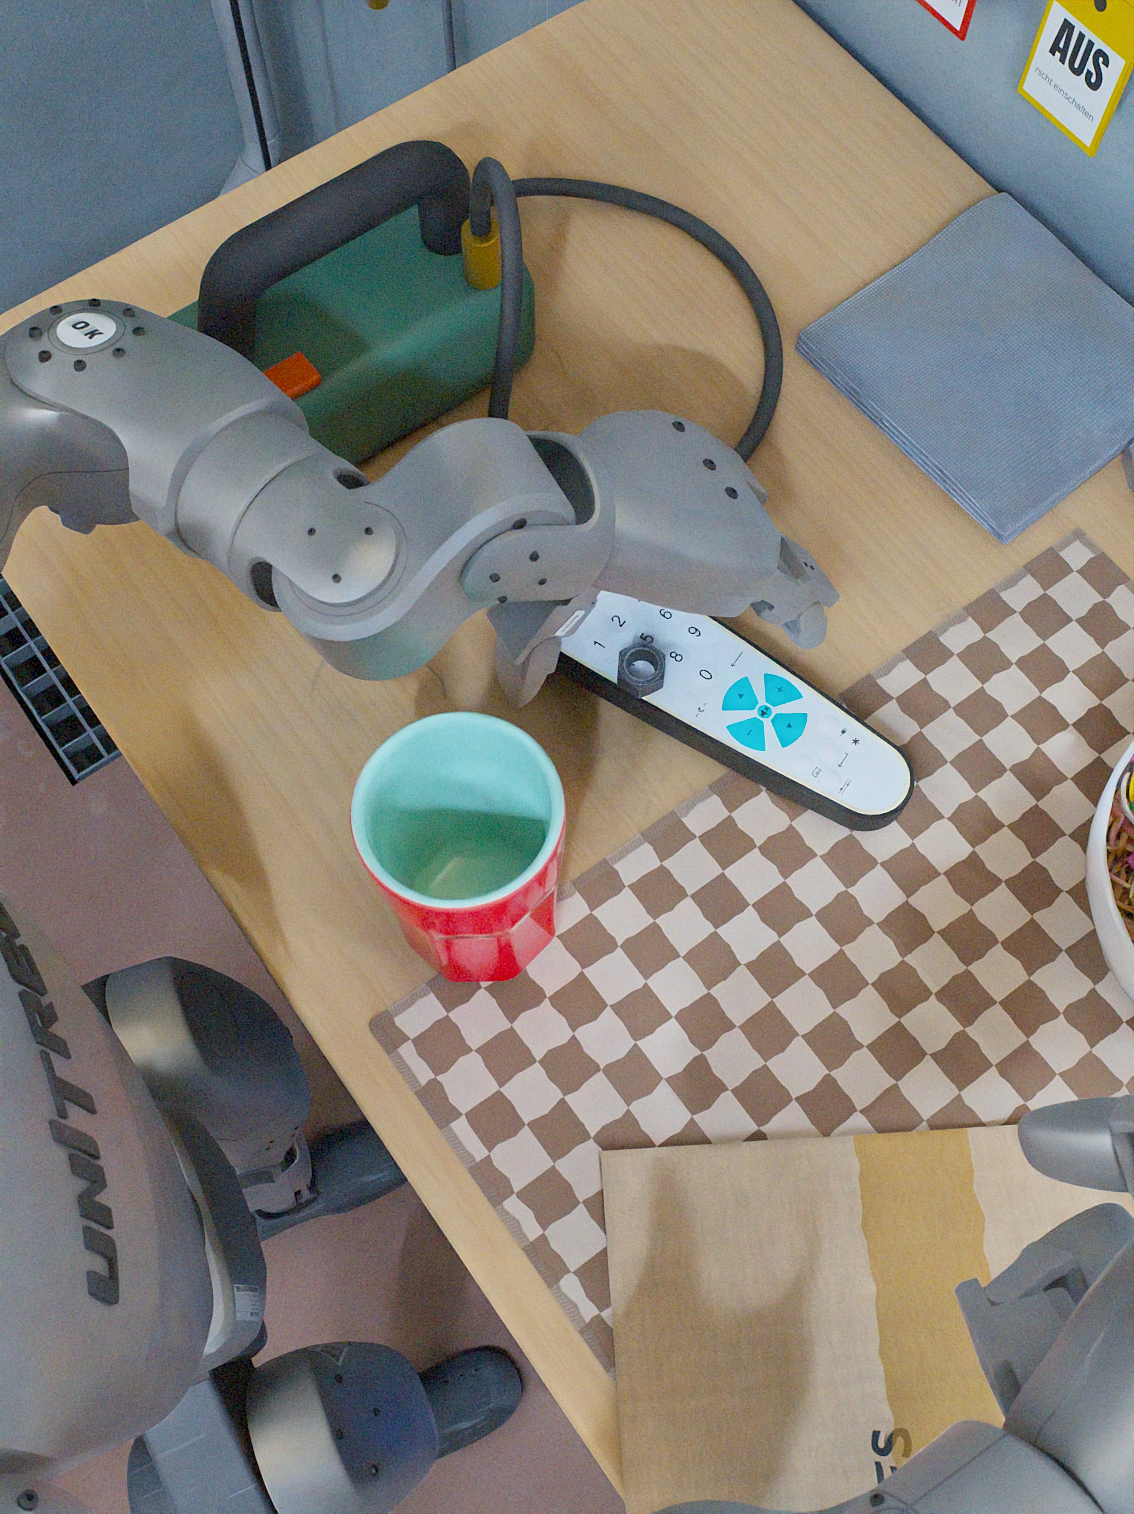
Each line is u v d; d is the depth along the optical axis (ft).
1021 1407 1.121
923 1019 2.122
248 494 1.688
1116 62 2.094
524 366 2.546
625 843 2.226
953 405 2.464
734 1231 2.000
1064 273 2.551
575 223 2.661
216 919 5.175
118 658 2.341
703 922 2.176
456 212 2.268
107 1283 1.422
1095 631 2.352
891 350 2.509
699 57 2.808
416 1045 2.110
